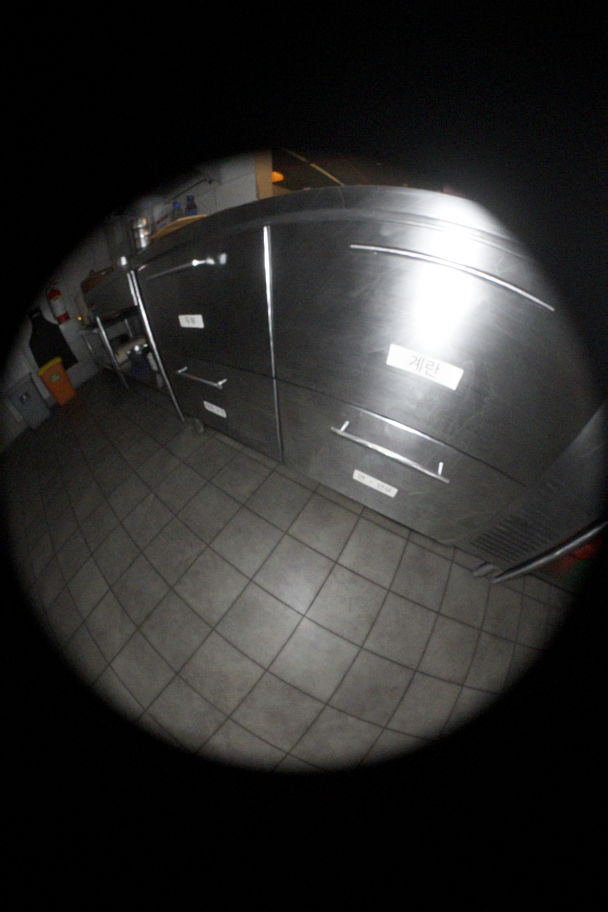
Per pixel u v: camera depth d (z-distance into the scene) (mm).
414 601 558
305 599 584
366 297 267
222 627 517
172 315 519
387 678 410
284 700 382
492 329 193
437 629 487
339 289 278
